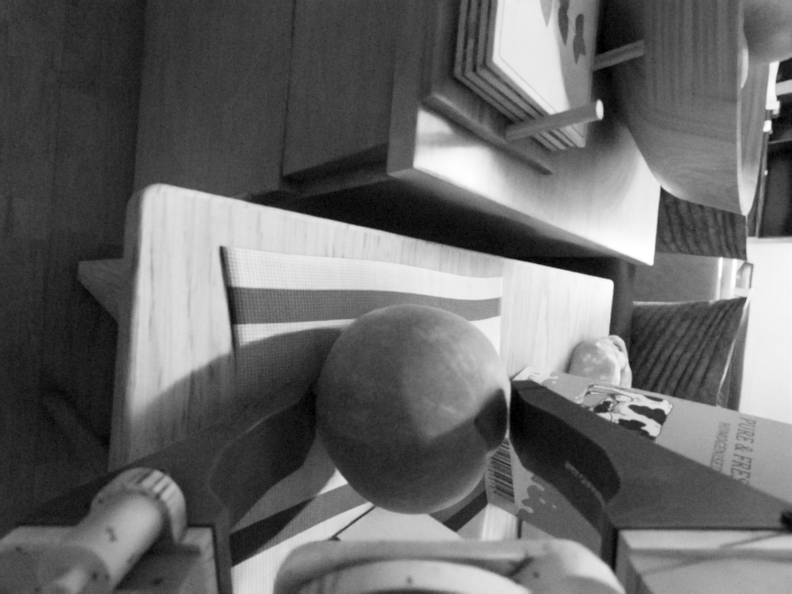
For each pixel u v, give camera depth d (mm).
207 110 382
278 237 155
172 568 69
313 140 231
